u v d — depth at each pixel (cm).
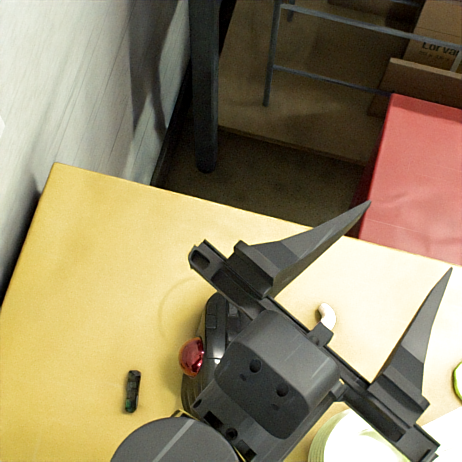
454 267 80.1
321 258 80.2
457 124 106.7
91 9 90.2
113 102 109.8
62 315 78.1
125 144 123.1
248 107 151.1
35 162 84.8
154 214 81.2
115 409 75.6
